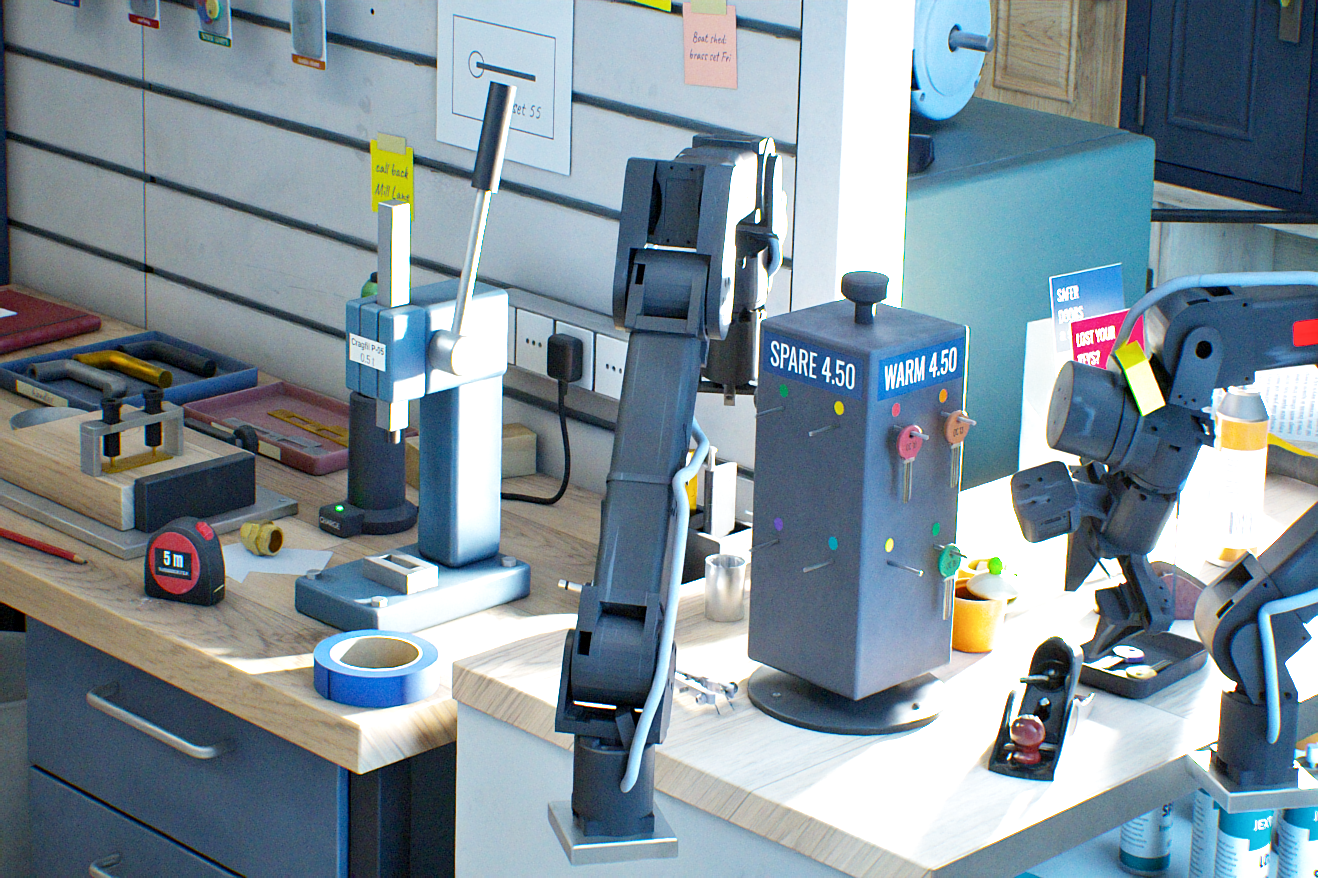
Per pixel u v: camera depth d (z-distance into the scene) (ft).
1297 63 17.777
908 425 8.256
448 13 11.134
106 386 11.686
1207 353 7.827
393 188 11.495
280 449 11.107
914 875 7.704
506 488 10.960
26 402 11.698
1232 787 8.057
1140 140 11.598
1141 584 7.999
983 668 8.923
